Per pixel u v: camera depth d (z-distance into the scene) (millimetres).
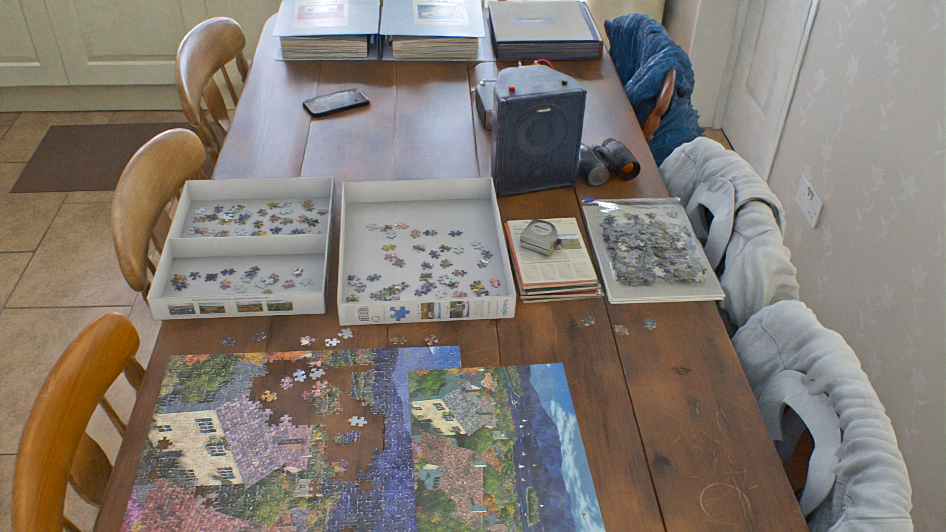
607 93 2143
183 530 1124
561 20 2356
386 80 2173
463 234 1656
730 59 3349
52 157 3252
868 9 2006
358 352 1395
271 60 2250
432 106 2068
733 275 1542
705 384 1358
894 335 1922
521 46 2258
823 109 2247
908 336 1865
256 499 1166
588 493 1187
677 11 3516
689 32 3364
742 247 1551
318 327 1443
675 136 2175
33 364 2396
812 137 2315
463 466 1217
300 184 1725
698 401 1329
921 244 1810
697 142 1831
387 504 1164
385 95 2108
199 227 1648
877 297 1993
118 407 2279
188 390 1320
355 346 1409
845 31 2119
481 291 1517
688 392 1344
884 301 1963
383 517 1148
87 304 2601
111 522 1132
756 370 1457
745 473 1221
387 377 1352
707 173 1755
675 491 1194
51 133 3394
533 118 1673
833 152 2197
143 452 1224
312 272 1554
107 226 2919
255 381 1341
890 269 1935
